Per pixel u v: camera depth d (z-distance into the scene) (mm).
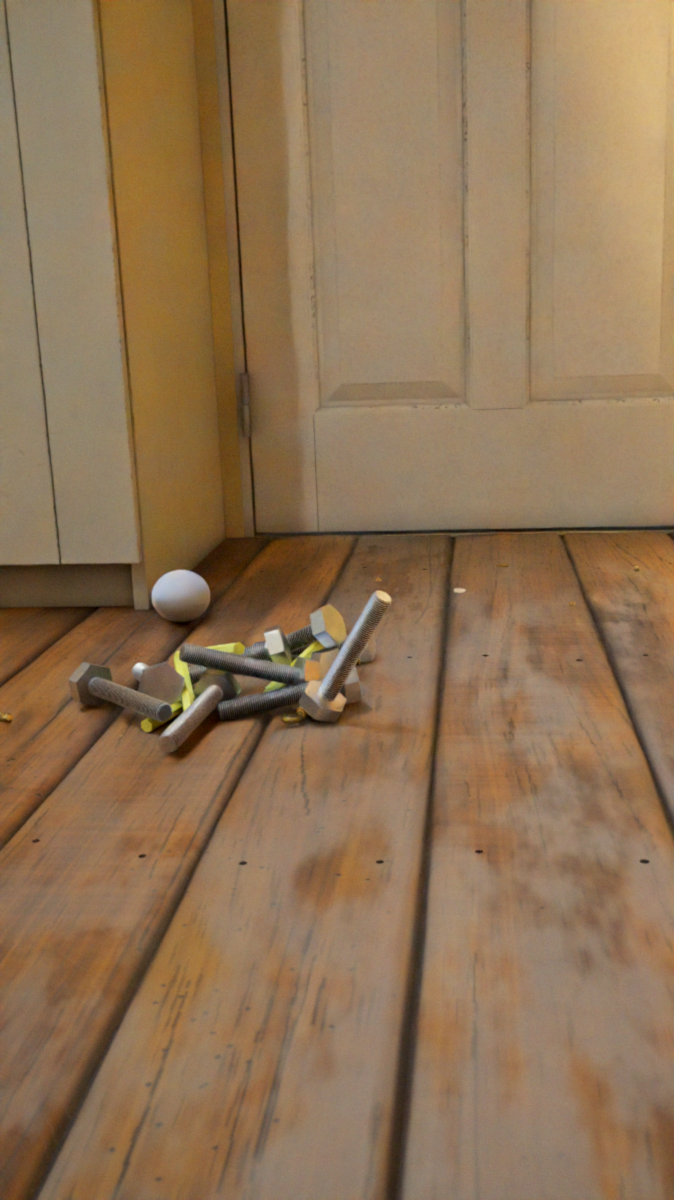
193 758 973
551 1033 587
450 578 1598
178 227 1637
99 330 1372
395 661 1218
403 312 1816
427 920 705
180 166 1651
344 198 1784
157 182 1530
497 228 1766
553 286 1782
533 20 1700
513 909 709
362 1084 553
